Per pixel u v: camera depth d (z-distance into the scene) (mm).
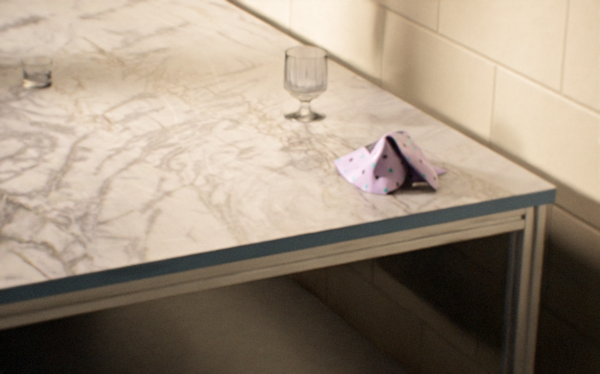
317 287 4049
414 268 3638
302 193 2883
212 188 2894
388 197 2875
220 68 3501
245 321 3555
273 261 2742
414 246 2850
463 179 2960
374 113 3267
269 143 3102
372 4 3629
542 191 2924
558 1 3053
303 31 3921
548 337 3236
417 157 2909
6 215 2765
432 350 3622
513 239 2981
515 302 3005
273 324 3545
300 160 3026
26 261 2602
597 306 3085
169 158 3020
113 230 2719
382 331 3802
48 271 2571
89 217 2766
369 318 3846
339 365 3384
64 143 3077
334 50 3805
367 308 3847
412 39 3508
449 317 3542
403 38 3539
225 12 3881
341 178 2951
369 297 3831
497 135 3287
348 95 3362
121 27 3753
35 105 3264
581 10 2998
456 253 3481
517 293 2995
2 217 2757
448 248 3505
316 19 3857
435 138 3147
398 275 3702
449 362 3568
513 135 3239
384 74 3628
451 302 3526
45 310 2573
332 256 2782
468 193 2901
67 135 3116
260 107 3284
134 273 2609
